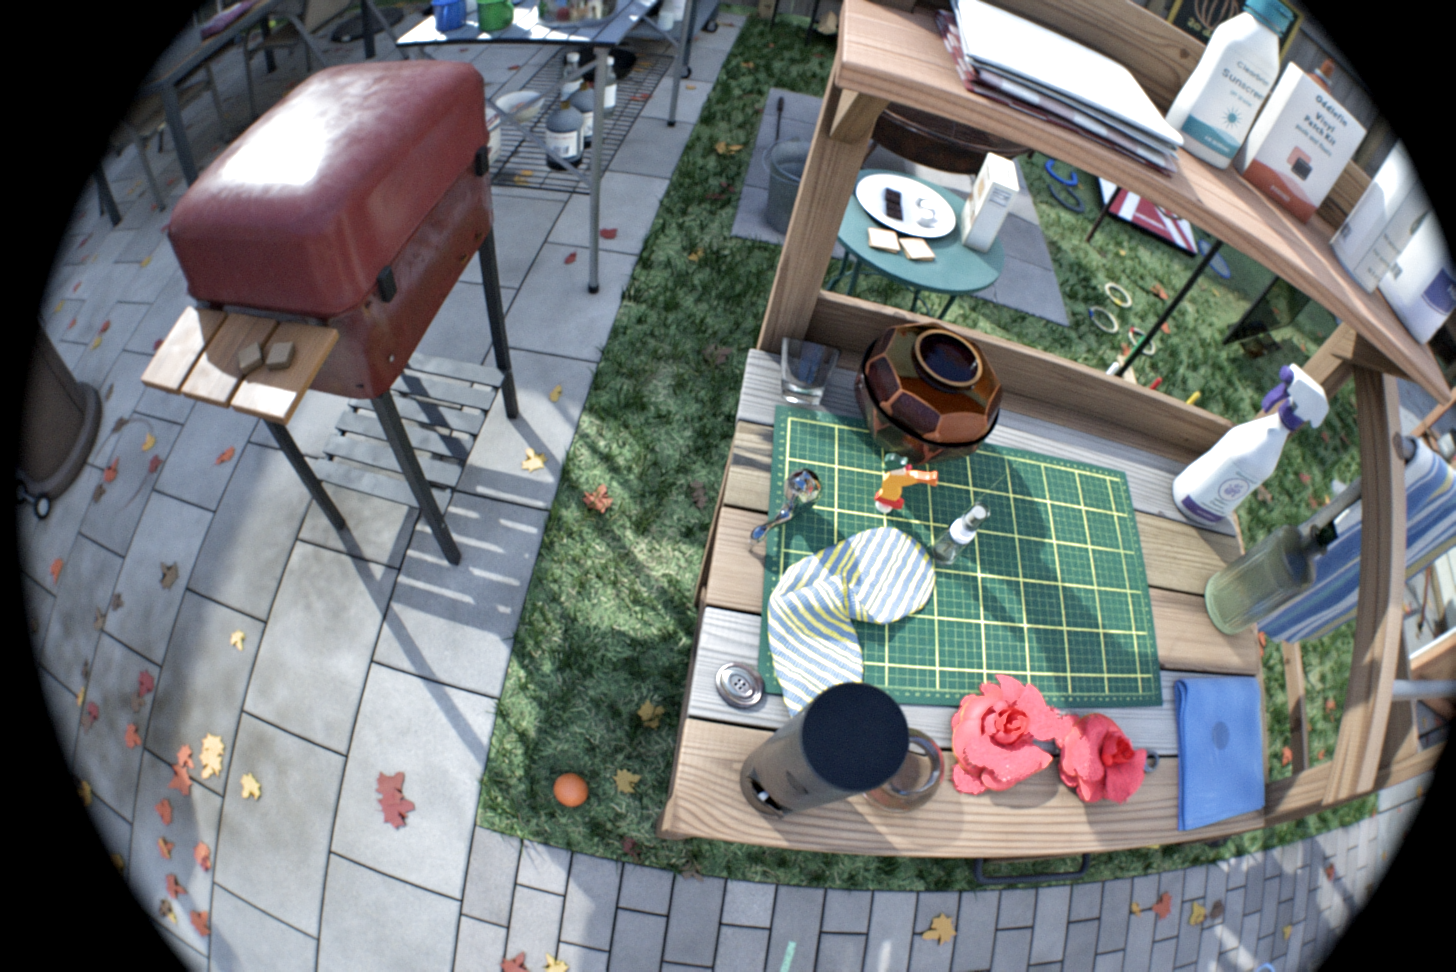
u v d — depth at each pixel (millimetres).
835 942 1116
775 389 728
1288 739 1464
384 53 2584
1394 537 459
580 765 1230
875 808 526
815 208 581
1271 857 1272
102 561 1136
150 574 1173
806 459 686
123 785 887
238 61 2608
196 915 806
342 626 1258
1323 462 2188
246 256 616
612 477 1561
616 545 1479
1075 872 573
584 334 1756
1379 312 375
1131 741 587
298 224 590
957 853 512
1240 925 1160
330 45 2667
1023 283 2211
